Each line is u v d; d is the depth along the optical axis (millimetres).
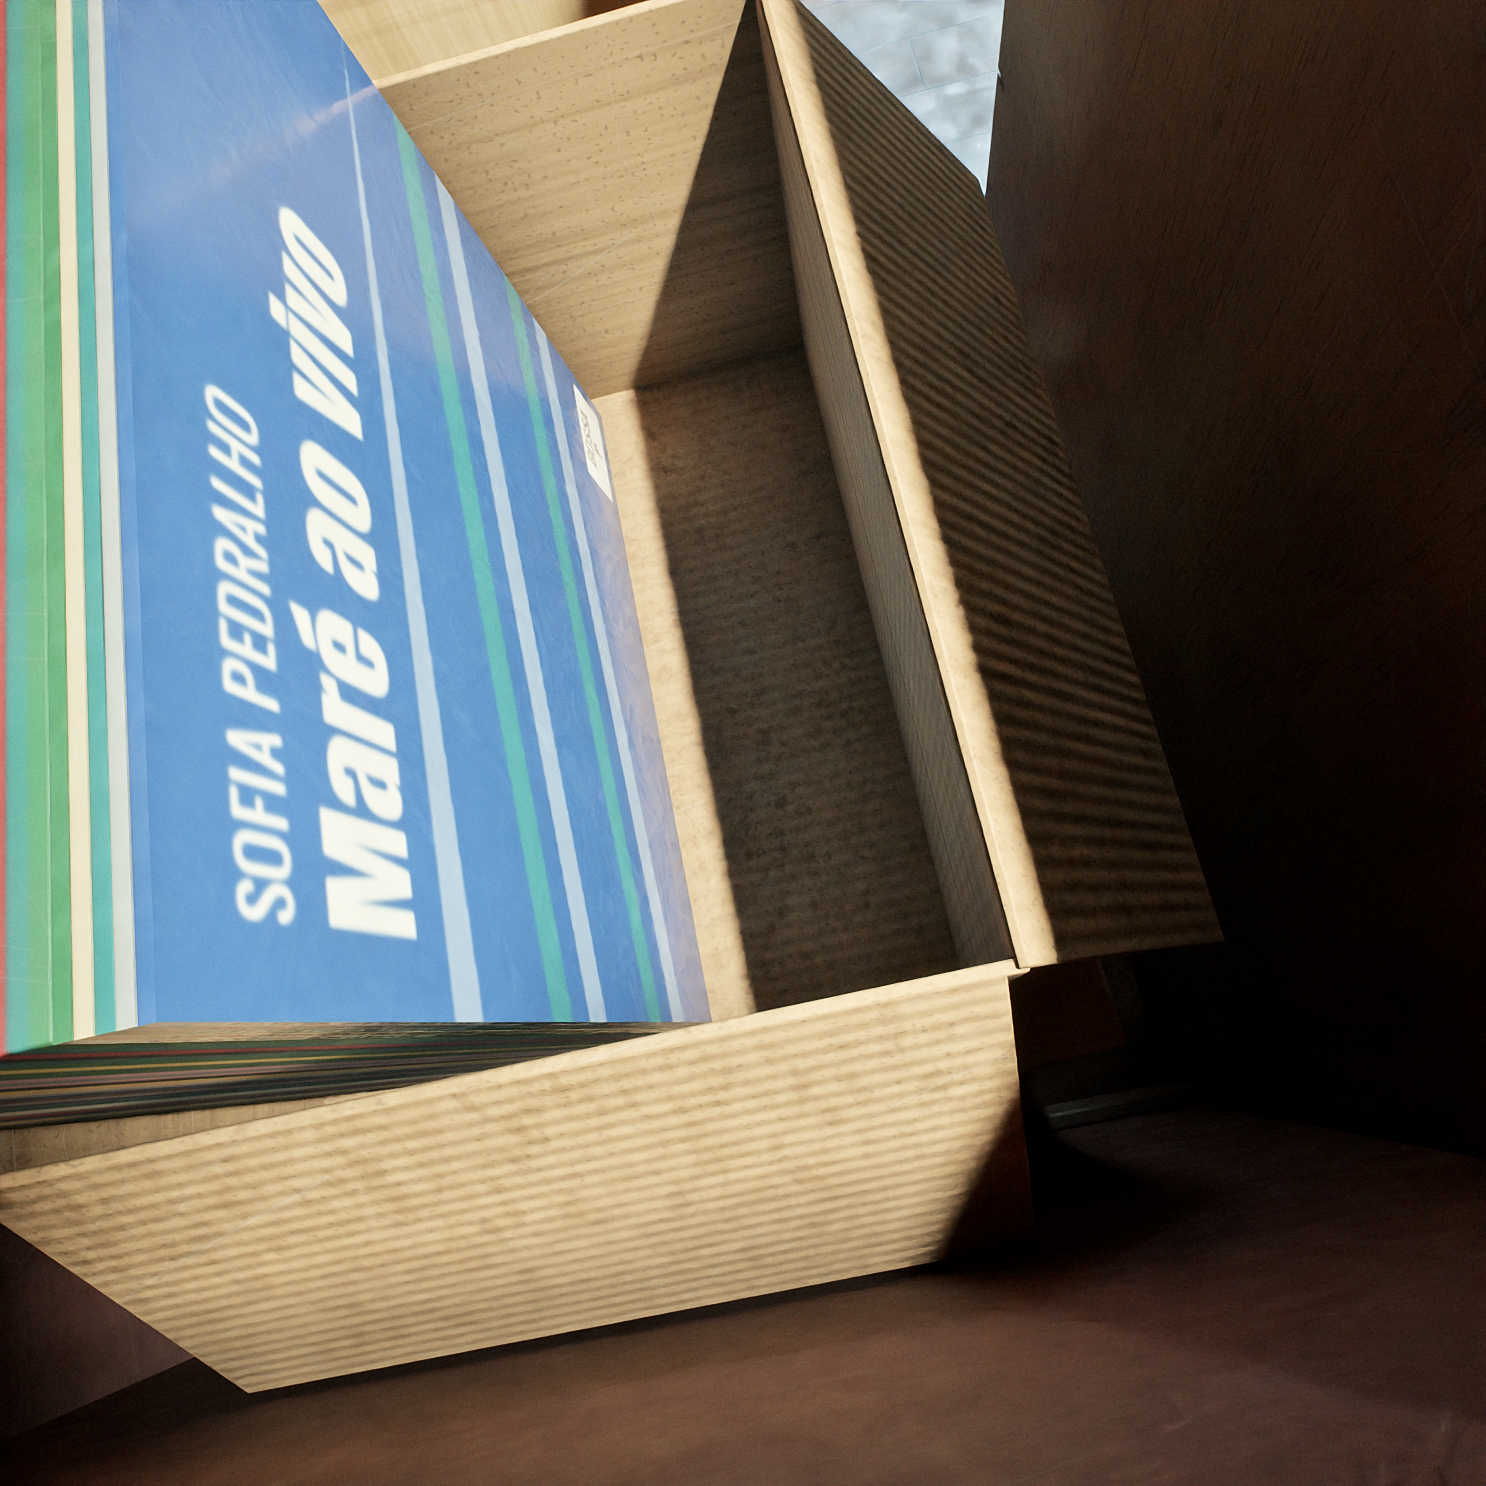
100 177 210
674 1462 229
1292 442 379
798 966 463
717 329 519
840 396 387
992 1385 237
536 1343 382
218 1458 313
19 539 190
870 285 330
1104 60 467
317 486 251
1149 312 482
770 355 543
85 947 168
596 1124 290
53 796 176
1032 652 328
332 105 316
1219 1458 177
